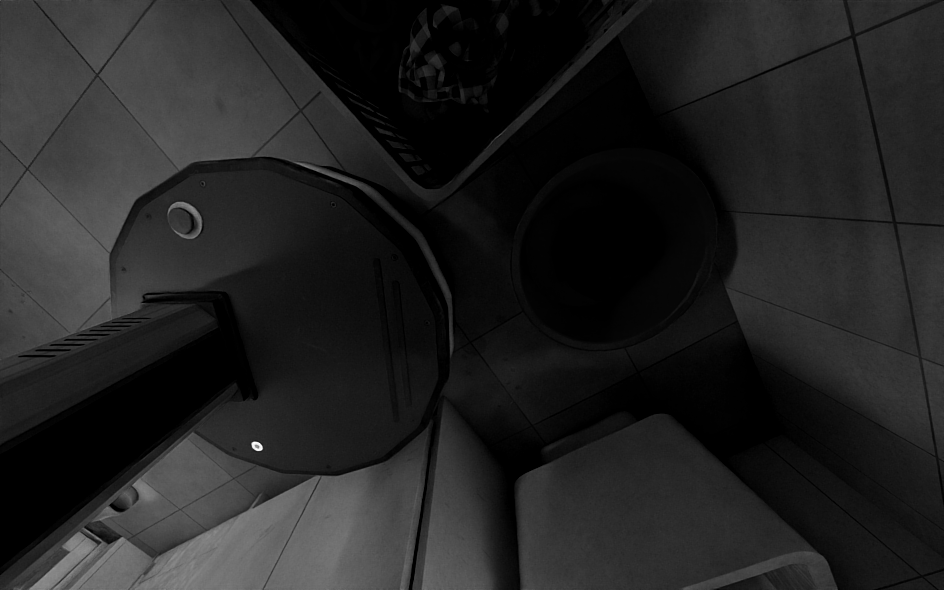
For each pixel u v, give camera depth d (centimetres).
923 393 35.7
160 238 37.7
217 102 55.4
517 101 52.9
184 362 34.4
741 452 76.1
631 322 56.9
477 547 51.2
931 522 45.2
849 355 42.8
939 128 22.9
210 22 51.2
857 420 48.2
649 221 51.7
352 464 48.9
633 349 68.1
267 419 46.7
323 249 37.2
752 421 73.2
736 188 45.2
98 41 52.8
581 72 51.2
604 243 51.5
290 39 31.0
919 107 23.3
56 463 22.9
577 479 54.7
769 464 70.6
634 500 45.9
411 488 50.4
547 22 48.8
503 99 52.9
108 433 26.5
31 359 25.0
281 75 53.5
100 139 58.4
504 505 68.9
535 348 69.1
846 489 59.6
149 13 51.0
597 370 70.3
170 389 32.6
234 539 71.3
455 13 38.0
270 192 35.2
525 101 52.8
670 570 36.5
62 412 23.3
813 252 39.2
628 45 48.2
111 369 27.1
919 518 47.0
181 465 88.1
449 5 40.6
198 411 35.9
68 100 56.3
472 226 60.9
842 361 44.6
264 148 57.7
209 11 50.6
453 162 49.8
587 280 55.7
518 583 55.6
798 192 36.6
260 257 37.9
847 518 56.5
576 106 53.0
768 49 30.7
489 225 60.6
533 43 49.9
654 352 68.1
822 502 60.2
